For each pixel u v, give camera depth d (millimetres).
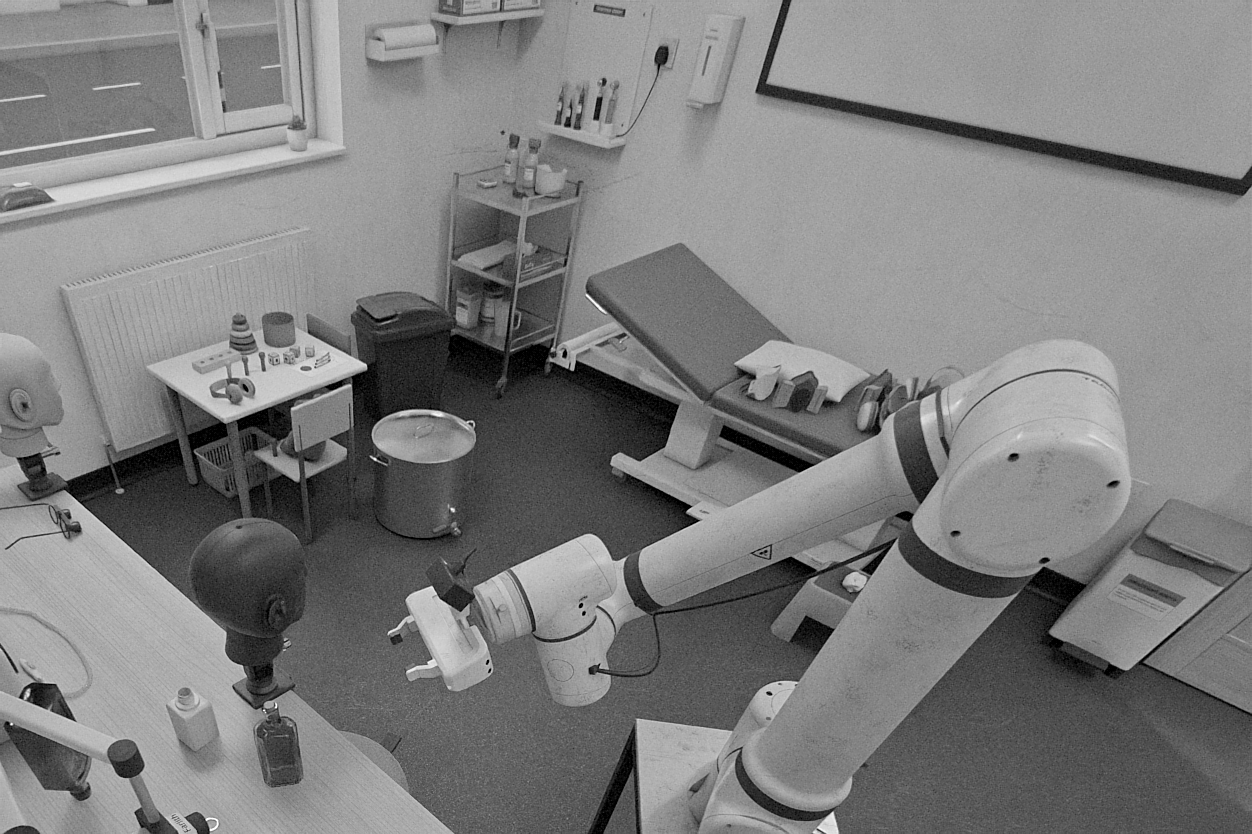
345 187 3060
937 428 786
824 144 2631
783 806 1043
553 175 3204
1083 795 2264
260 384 2718
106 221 2538
